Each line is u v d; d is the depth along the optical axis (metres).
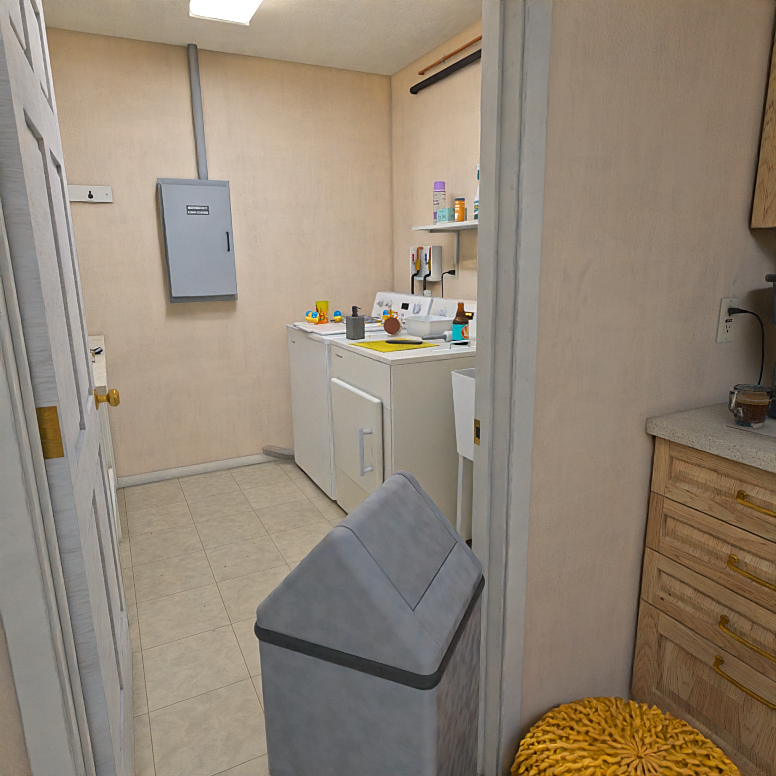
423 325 2.767
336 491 3.006
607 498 1.389
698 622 1.357
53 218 1.176
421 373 2.305
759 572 1.210
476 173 2.913
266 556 2.534
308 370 3.155
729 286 1.443
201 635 2.009
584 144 1.140
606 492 1.383
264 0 2.511
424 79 3.244
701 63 1.244
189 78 3.078
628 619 1.527
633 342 1.321
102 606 1.232
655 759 1.086
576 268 1.196
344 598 0.976
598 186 1.179
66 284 1.240
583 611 1.433
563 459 1.291
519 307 1.131
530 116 1.054
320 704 1.054
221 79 3.150
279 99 3.311
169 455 3.426
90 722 1.042
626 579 1.488
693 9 1.202
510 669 1.332
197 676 1.812
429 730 0.972
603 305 1.253
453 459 2.468
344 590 0.972
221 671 1.832
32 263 0.861
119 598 1.754
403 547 1.066
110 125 2.955
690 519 1.344
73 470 0.984
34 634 0.838
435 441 2.404
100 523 1.357
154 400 3.324
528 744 1.205
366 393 2.459
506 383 1.181
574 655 1.451
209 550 2.594
